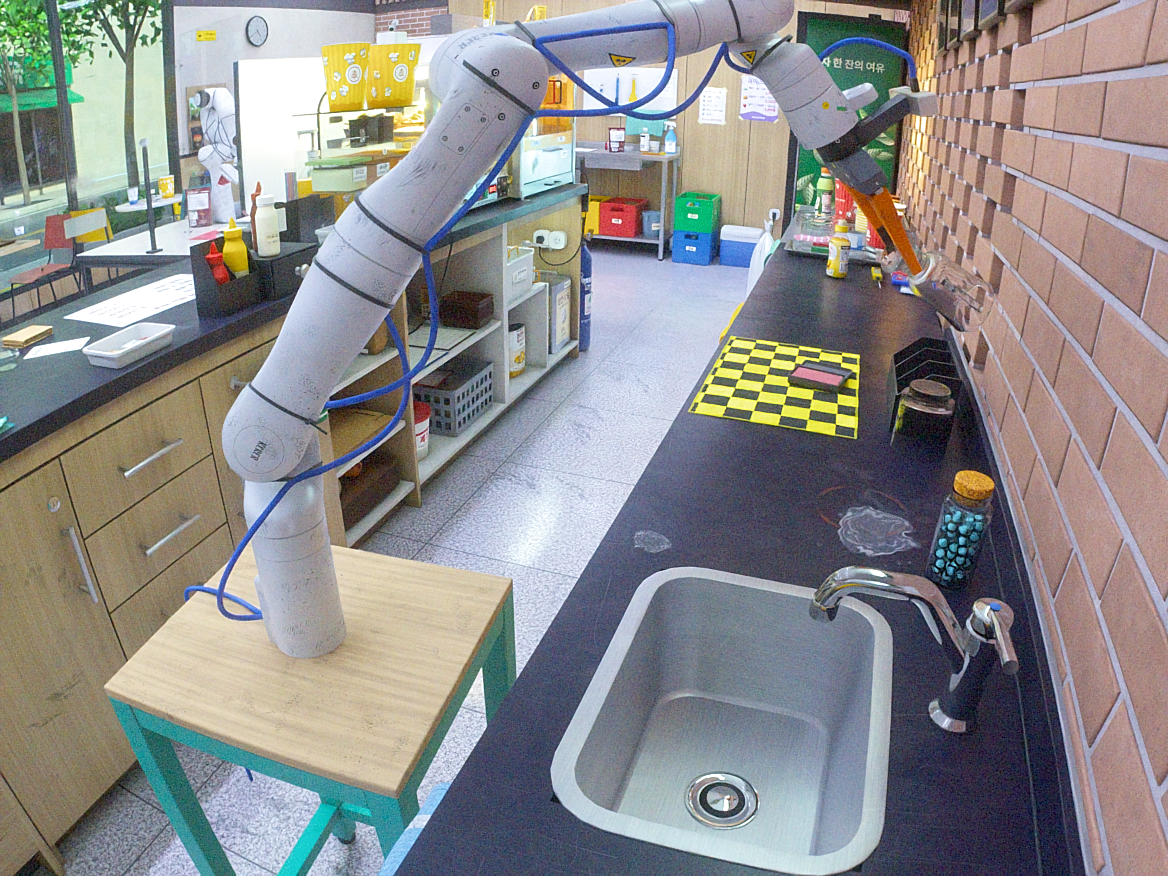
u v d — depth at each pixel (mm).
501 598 999
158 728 794
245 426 722
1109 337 575
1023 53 936
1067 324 704
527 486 2794
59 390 1226
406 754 752
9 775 1105
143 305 1723
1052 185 793
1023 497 803
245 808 1470
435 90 668
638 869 480
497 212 2807
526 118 651
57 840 1282
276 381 710
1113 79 576
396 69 2065
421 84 2360
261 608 872
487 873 473
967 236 1406
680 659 825
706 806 696
